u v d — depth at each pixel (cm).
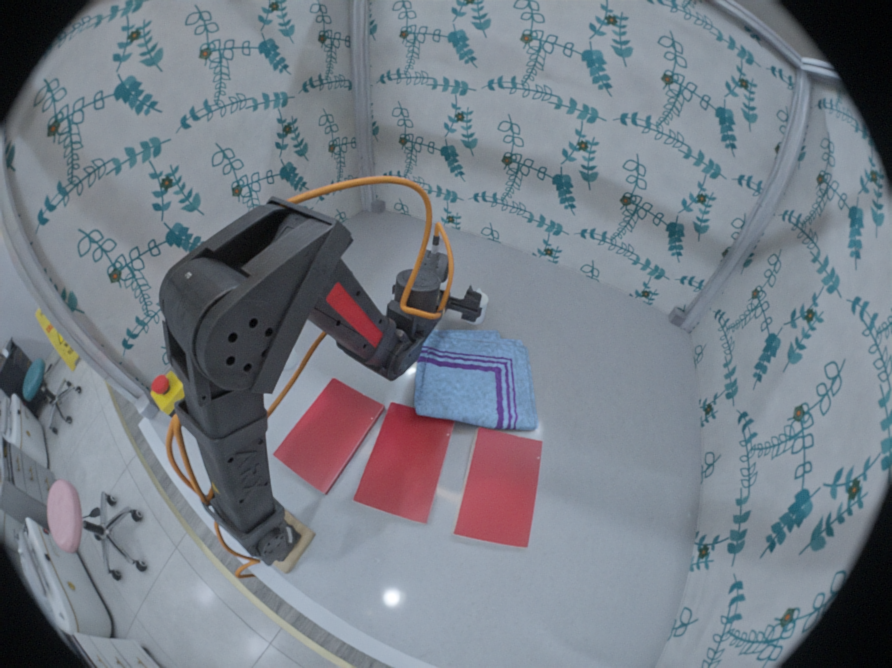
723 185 39.0
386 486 38.5
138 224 32.8
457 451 44.1
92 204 22.2
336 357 54.7
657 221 55.0
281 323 14.8
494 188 72.5
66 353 107.6
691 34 19.9
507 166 66.2
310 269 15.0
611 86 39.9
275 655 53.1
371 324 27.7
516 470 40.7
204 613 56.5
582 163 56.2
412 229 86.8
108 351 33.6
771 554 12.2
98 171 20.6
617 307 68.9
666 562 29.2
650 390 52.2
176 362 13.5
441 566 32.4
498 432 44.9
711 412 43.9
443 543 34.7
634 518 35.5
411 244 81.1
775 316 30.4
